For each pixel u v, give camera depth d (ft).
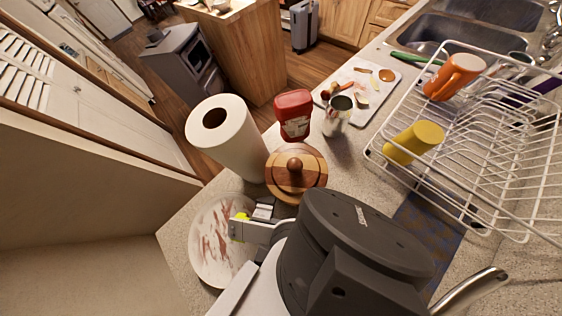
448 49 2.051
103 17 12.033
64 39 3.797
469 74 0.952
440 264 0.827
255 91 4.902
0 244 1.556
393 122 1.287
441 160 1.086
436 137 0.769
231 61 4.274
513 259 0.708
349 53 6.201
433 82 1.168
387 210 1.012
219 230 1.078
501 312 0.610
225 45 3.768
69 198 1.882
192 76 3.743
